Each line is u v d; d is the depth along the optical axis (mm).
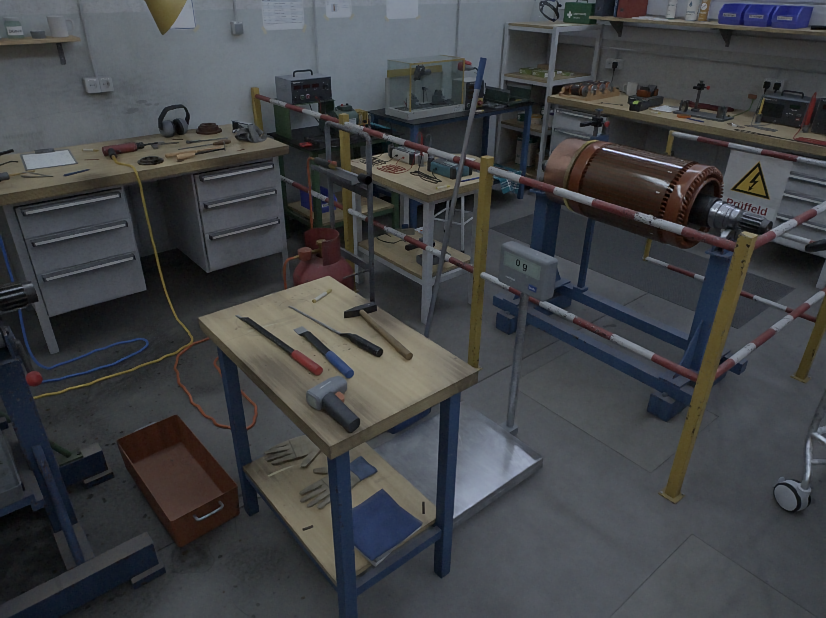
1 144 3152
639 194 2524
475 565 1993
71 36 3095
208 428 2571
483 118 5262
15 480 1714
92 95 3335
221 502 2062
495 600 1883
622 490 2291
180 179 3306
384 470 2036
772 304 2964
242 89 3859
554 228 3180
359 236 3635
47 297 2913
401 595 1894
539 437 2547
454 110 4467
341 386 1459
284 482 1983
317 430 1369
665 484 2321
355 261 3080
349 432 1364
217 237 3328
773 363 3056
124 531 2096
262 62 3877
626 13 4610
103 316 3384
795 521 2171
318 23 4021
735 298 1850
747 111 4402
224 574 1952
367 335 1728
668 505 2229
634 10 4659
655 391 2672
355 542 1731
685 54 4658
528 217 4826
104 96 3374
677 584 1941
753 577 1967
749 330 3337
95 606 1849
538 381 2896
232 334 1724
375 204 4324
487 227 2622
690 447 2134
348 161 3296
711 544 2079
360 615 1834
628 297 3661
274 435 2537
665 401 2614
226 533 2094
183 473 2335
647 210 2508
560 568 1987
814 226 3661
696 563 2011
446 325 3344
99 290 3059
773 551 2056
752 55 4306
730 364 2102
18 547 2033
